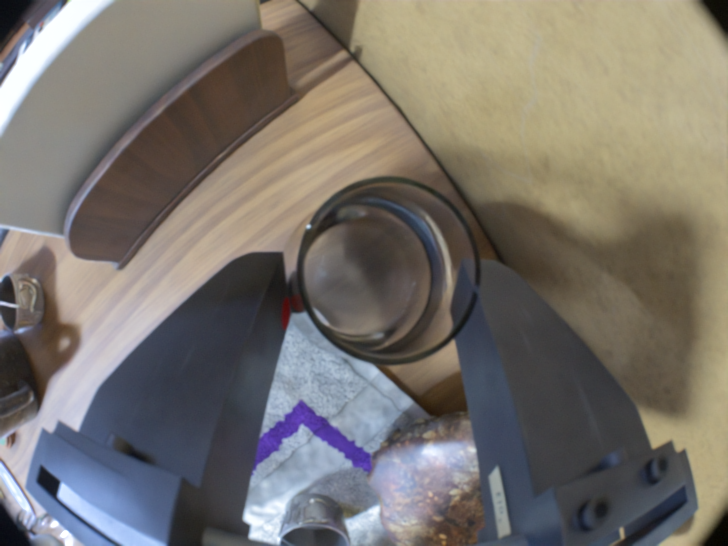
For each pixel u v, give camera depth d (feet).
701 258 0.180
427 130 0.540
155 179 0.379
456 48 0.333
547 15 0.190
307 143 0.529
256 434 0.228
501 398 0.198
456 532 0.418
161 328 0.221
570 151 0.294
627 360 0.371
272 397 0.503
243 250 0.513
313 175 0.530
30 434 0.395
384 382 0.531
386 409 0.531
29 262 0.426
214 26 0.255
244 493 0.185
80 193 0.261
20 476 0.345
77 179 0.259
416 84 0.467
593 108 0.227
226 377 0.190
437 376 0.559
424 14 0.325
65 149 0.207
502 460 0.177
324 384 0.516
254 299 0.255
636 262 0.282
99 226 0.330
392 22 0.388
